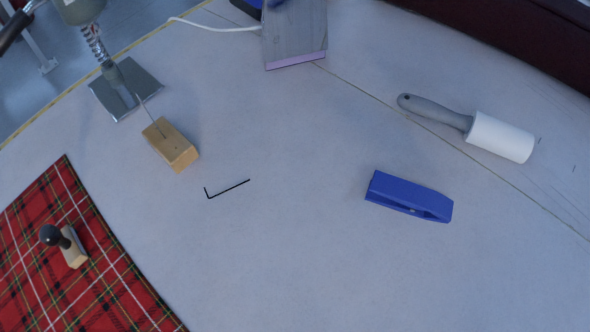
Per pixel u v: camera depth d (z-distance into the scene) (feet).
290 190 1.335
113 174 1.374
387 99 1.634
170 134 1.384
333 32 1.978
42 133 1.530
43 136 1.517
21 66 6.761
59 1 0.990
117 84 1.704
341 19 2.072
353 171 1.387
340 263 1.159
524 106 1.632
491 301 1.049
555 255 1.132
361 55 1.842
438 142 1.477
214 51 1.878
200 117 1.568
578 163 1.404
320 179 1.365
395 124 1.538
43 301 1.004
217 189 1.336
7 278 1.036
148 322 1.006
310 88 1.677
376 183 1.226
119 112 1.572
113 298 1.046
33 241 1.152
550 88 1.738
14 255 1.103
